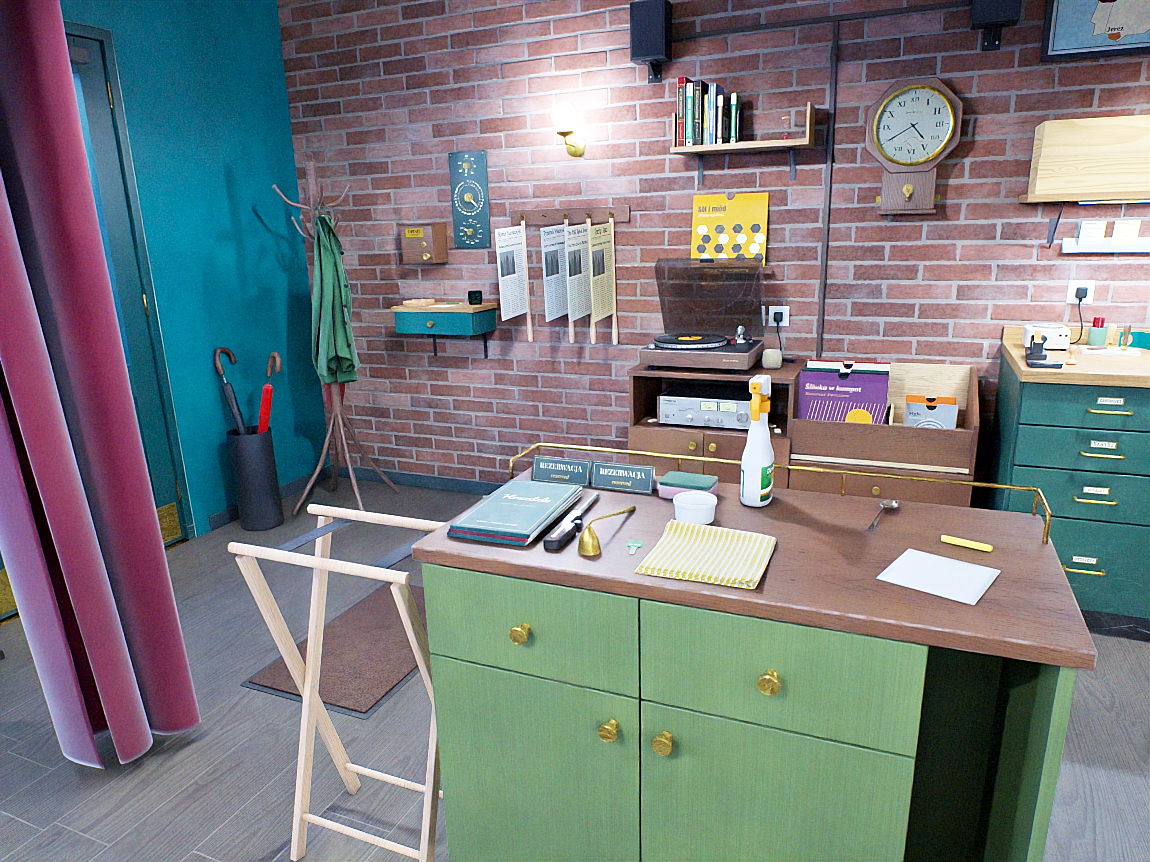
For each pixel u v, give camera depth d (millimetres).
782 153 3119
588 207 3473
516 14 3394
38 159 1731
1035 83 2728
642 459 3222
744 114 3137
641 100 3283
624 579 1082
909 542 1171
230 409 3701
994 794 1273
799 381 3066
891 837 1028
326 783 2003
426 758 2089
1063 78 2692
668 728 1123
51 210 1758
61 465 1804
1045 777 946
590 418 3773
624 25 3229
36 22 1663
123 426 1914
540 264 3665
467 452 4114
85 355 1846
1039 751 971
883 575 1062
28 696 2419
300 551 3476
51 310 1849
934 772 1426
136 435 1944
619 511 1279
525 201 3608
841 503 1340
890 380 3169
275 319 4026
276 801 1943
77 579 1862
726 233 3259
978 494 3165
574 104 3398
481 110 3575
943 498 2792
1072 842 1734
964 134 2855
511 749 1254
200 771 2059
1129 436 2380
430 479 4249
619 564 1128
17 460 1772
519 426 3941
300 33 3843
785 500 1363
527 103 3480
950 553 1128
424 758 2089
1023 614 950
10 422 1876
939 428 2760
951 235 2960
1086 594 2546
